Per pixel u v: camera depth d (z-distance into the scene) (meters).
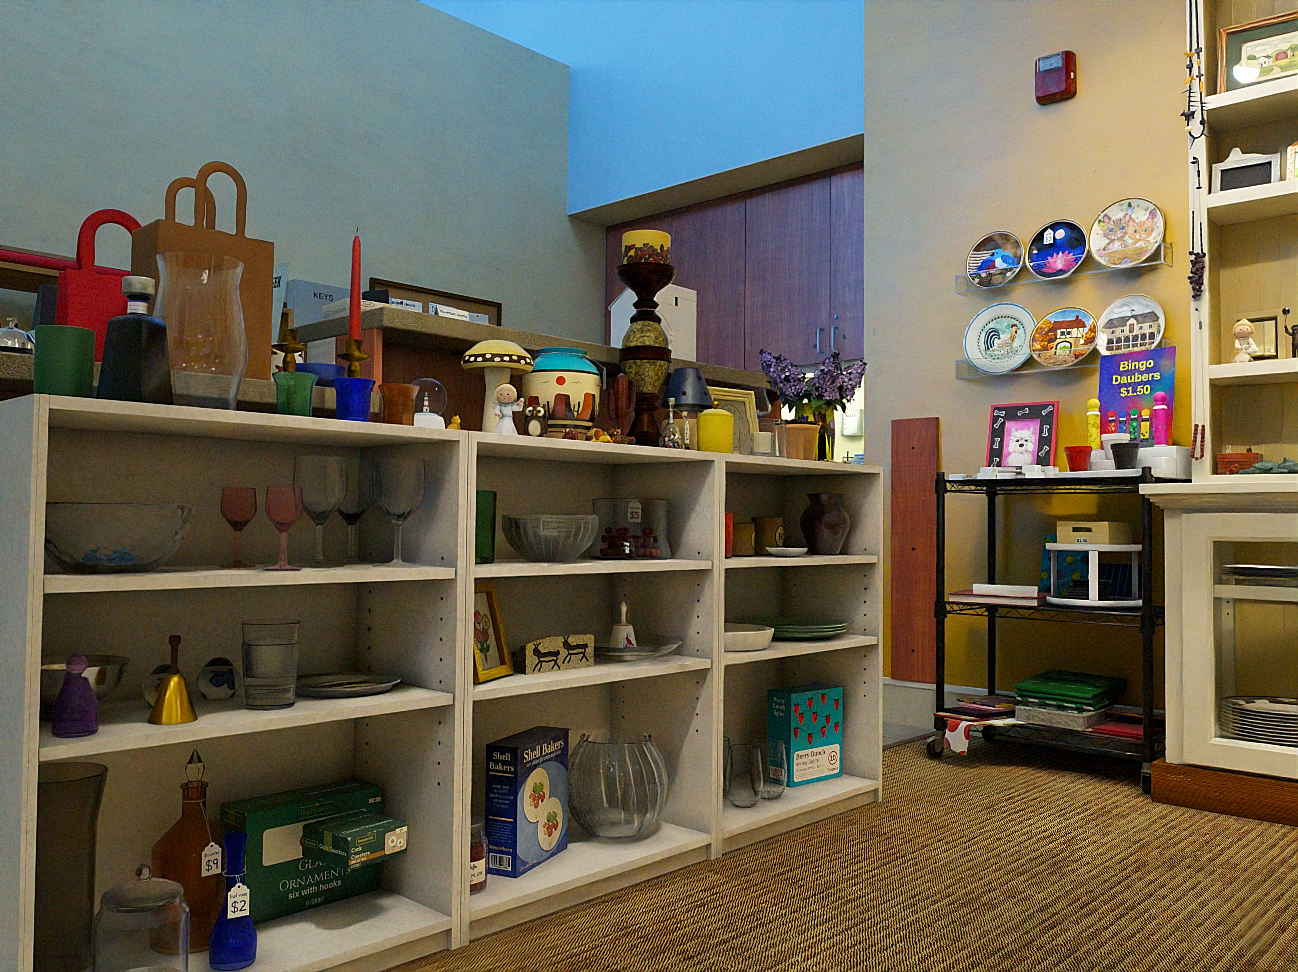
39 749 1.229
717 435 2.221
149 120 3.828
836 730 2.587
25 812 1.213
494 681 1.789
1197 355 2.768
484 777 2.053
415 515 1.747
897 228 3.635
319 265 4.315
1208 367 2.749
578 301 5.362
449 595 1.676
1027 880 1.992
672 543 2.197
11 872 1.228
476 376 2.353
